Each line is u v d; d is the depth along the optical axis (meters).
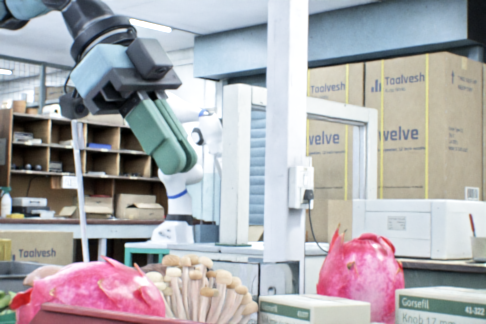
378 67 4.256
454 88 4.047
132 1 5.651
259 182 6.466
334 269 0.848
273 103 2.791
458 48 5.379
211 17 6.064
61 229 5.699
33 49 7.412
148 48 0.790
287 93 2.752
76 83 0.792
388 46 5.420
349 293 0.831
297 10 2.798
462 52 5.357
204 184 6.958
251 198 6.513
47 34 6.768
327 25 5.781
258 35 6.229
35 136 6.281
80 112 0.876
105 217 6.094
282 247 2.722
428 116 4.035
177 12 5.934
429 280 2.488
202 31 6.536
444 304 0.743
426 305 0.759
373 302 0.830
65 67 7.544
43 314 0.479
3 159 5.950
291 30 2.772
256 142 6.526
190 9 5.839
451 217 2.549
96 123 6.463
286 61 2.763
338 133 4.403
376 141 3.994
